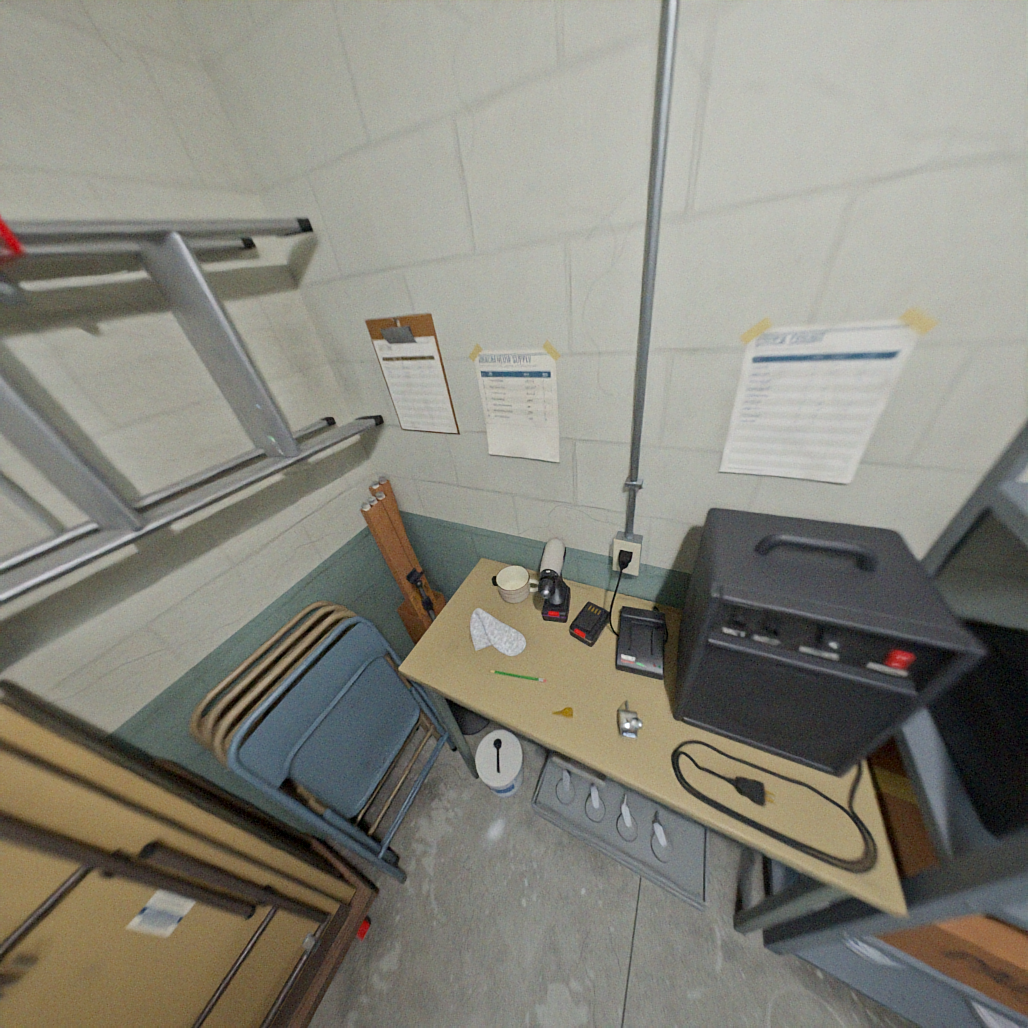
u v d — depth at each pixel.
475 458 1.033
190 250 0.616
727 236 0.533
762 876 1.149
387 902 1.206
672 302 0.610
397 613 1.541
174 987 0.741
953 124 0.400
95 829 0.629
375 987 1.062
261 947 0.893
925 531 0.639
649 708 0.802
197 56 0.722
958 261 0.453
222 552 0.899
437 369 0.904
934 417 0.547
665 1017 0.960
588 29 0.478
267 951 0.906
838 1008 0.939
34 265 0.587
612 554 1.011
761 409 0.641
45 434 0.504
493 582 1.162
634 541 0.906
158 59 0.675
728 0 0.418
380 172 0.699
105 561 0.714
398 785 1.315
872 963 0.923
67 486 0.562
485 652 0.974
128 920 0.674
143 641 0.786
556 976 1.038
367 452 1.251
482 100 0.568
